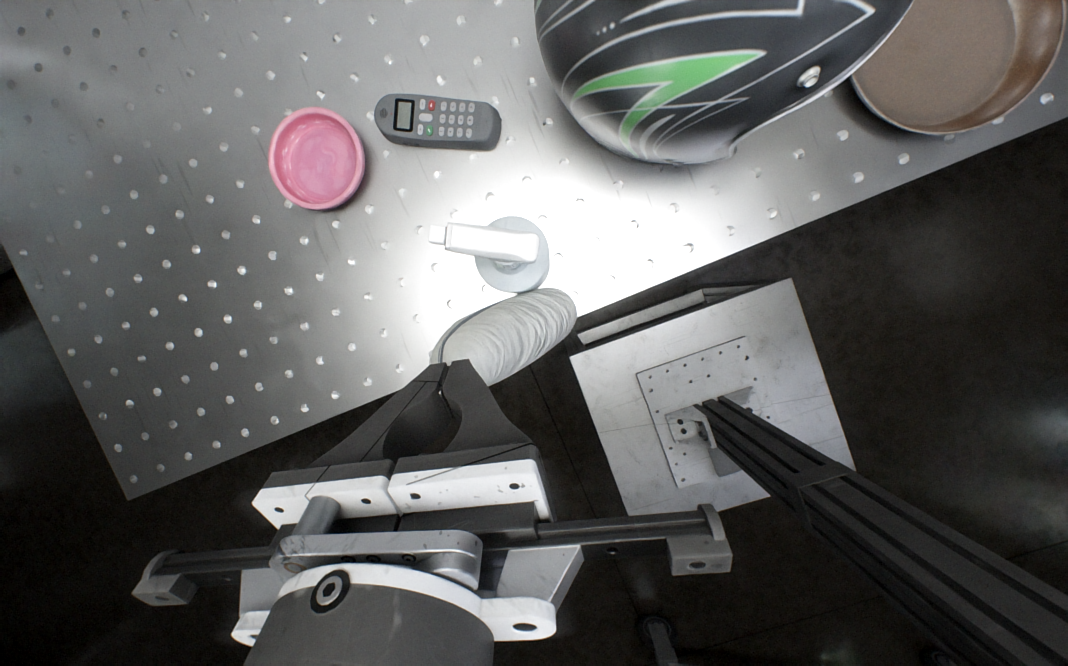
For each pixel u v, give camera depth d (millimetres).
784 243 1149
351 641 73
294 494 111
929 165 437
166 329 546
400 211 498
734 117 297
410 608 79
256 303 534
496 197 485
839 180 447
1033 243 1088
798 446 496
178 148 518
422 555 91
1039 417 1130
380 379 523
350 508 113
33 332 1419
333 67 489
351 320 519
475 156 492
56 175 539
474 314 301
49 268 554
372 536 95
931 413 1156
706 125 306
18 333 1425
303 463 1367
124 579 1485
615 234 476
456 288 501
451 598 85
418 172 491
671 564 95
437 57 476
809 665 1265
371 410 1324
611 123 339
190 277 535
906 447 1172
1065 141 1058
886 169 441
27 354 1430
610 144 400
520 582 96
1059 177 1067
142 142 522
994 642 238
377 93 487
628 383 763
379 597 79
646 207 470
